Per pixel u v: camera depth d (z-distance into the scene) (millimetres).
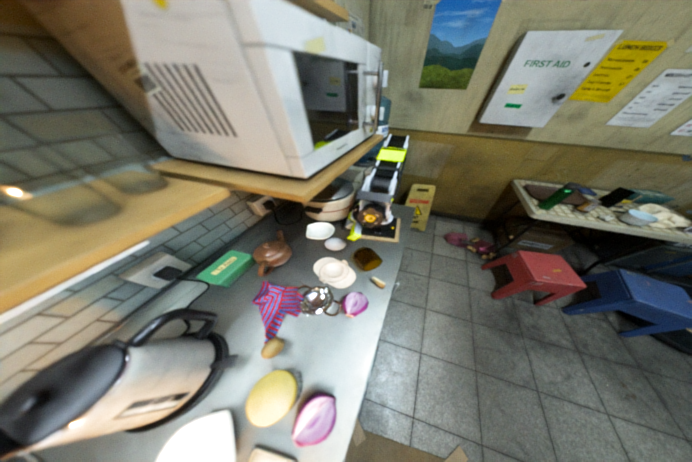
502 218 1865
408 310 1222
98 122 304
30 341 312
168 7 174
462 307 1250
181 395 319
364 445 765
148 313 452
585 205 1063
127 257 392
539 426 825
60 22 215
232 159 332
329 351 426
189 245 503
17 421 207
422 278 1424
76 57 248
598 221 1048
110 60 237
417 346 1059
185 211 263
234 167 377
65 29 220
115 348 266
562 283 1007
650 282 1029
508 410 863
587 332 1148
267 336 434
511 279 1442
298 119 252
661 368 1012
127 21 194
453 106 1213
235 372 391
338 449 314
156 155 383
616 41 839
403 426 812
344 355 421
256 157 310
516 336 1117
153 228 235
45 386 229
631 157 1170
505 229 1580
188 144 332
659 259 1412
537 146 1265
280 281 566
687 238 953
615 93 968
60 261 182
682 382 966
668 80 886
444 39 982
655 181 1239
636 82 920
